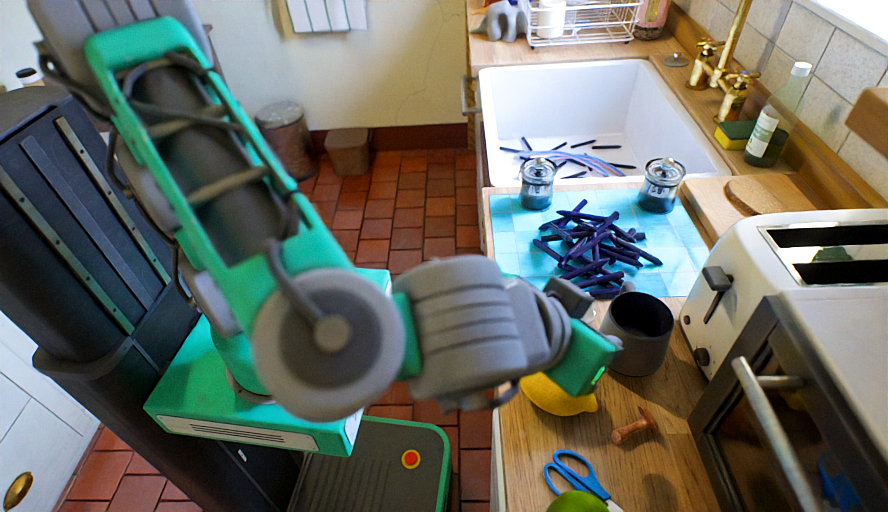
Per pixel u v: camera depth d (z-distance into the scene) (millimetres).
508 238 863
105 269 602
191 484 854
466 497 1399
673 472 557
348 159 2556
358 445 1274
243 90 2561
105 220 598
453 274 268
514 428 609
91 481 1510
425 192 2484
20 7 1886
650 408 615
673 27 1467
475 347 254
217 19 2312
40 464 1385
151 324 678
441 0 2227
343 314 235
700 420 542
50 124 521
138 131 282
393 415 1600
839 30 867
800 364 376
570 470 560
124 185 465
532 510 539
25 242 501
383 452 1256
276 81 2521
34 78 1711
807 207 836
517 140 1543
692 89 1213
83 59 315
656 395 627
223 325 542
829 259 526
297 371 222
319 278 243
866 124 341
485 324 261
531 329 322
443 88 2525
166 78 313
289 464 1152
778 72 1036
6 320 1306
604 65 1379
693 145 1077
